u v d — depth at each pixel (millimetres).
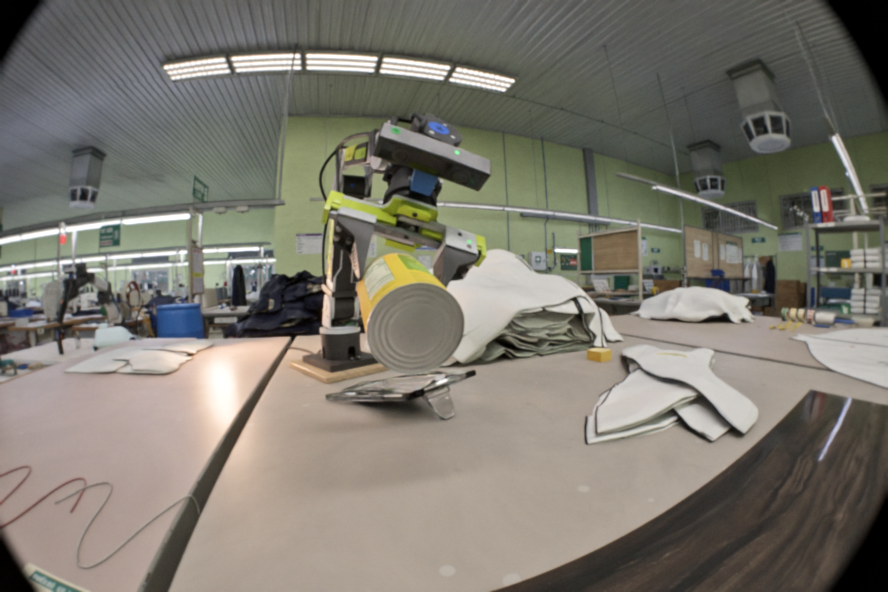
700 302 1331
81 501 178
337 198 355
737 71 3580
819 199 1561
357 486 308
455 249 366
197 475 286
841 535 91
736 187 7649
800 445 234
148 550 160
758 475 219
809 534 116
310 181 6747
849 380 342
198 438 372
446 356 275
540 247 8389
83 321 3050
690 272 4714
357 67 4914
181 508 227
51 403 356
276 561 190
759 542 139
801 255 5786
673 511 215
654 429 384
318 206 6829
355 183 664
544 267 8254
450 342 272
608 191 9041
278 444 387
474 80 5521
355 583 179
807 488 165
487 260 1241
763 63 3077
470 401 560
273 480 304
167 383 584
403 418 492
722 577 126
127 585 118
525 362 816
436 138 359
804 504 149
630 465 310
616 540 200
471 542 225
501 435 424
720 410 350
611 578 162
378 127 7094
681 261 10116
